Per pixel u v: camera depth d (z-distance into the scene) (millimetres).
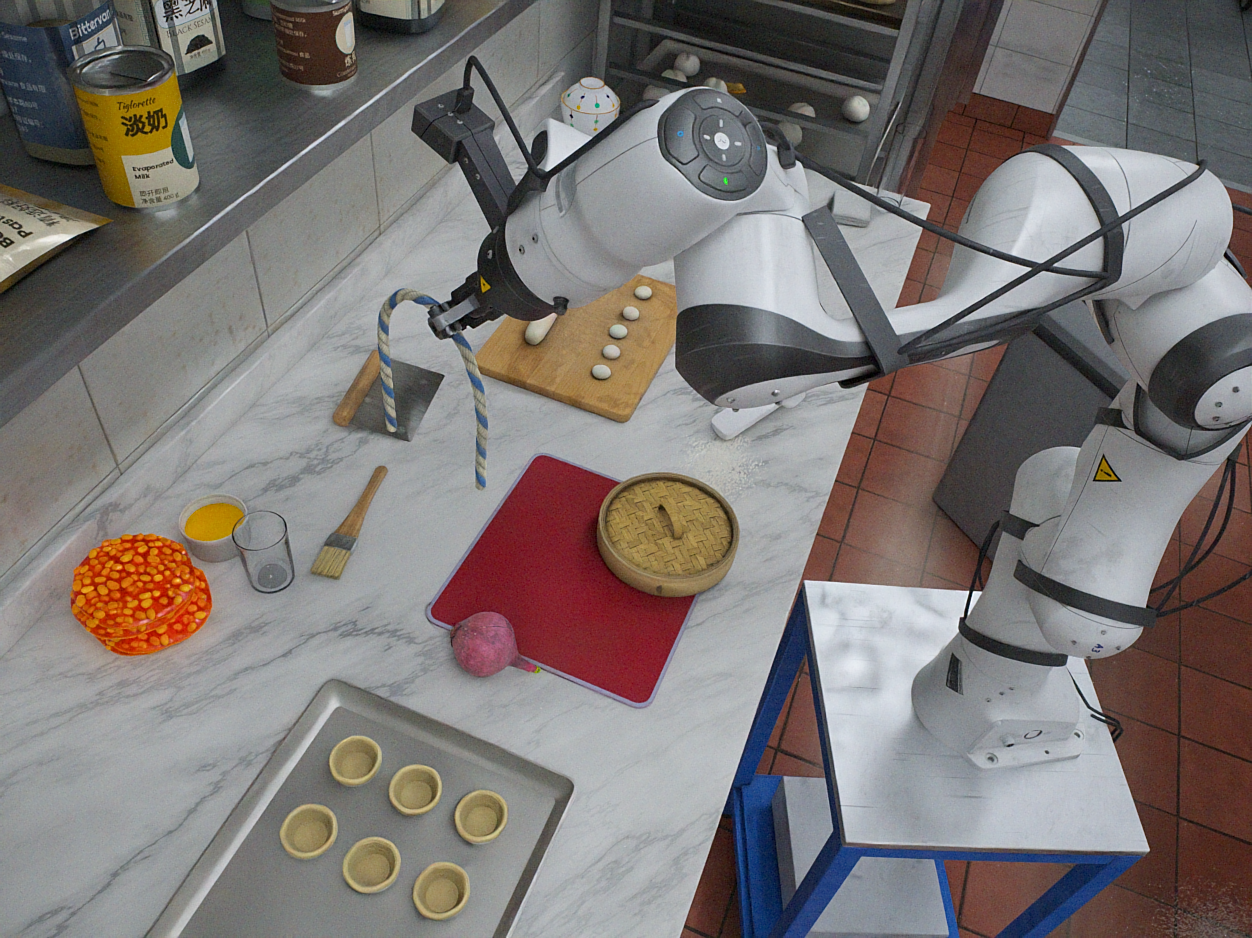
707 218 573
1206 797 2052
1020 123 4061
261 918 925
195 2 877
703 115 560
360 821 998
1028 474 1084
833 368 642
